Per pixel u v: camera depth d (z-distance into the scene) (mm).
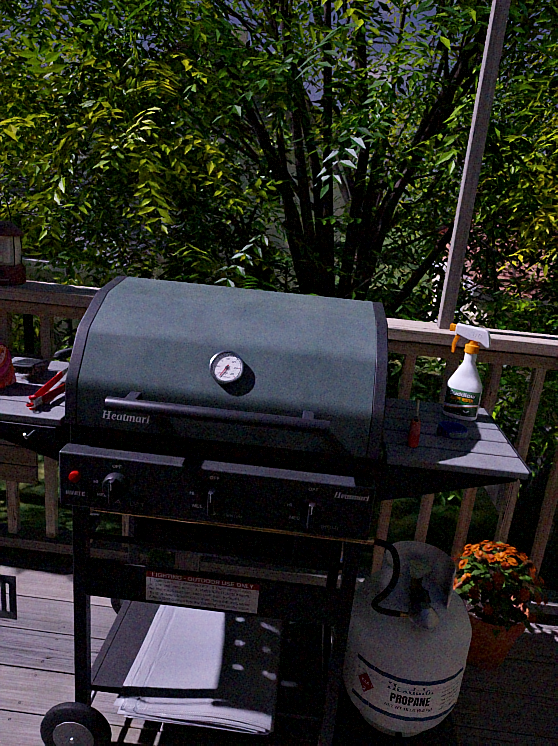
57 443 1306
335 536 1216
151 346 1223
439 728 1584
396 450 1256
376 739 1535
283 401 1186
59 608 1969
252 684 1493
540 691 1817
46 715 1428
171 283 1424
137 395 1174
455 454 1264
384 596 1289
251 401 1189
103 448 1236
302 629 1730
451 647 1430
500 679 1849
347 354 1215
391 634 1431
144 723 1589
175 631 1656
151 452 1242
